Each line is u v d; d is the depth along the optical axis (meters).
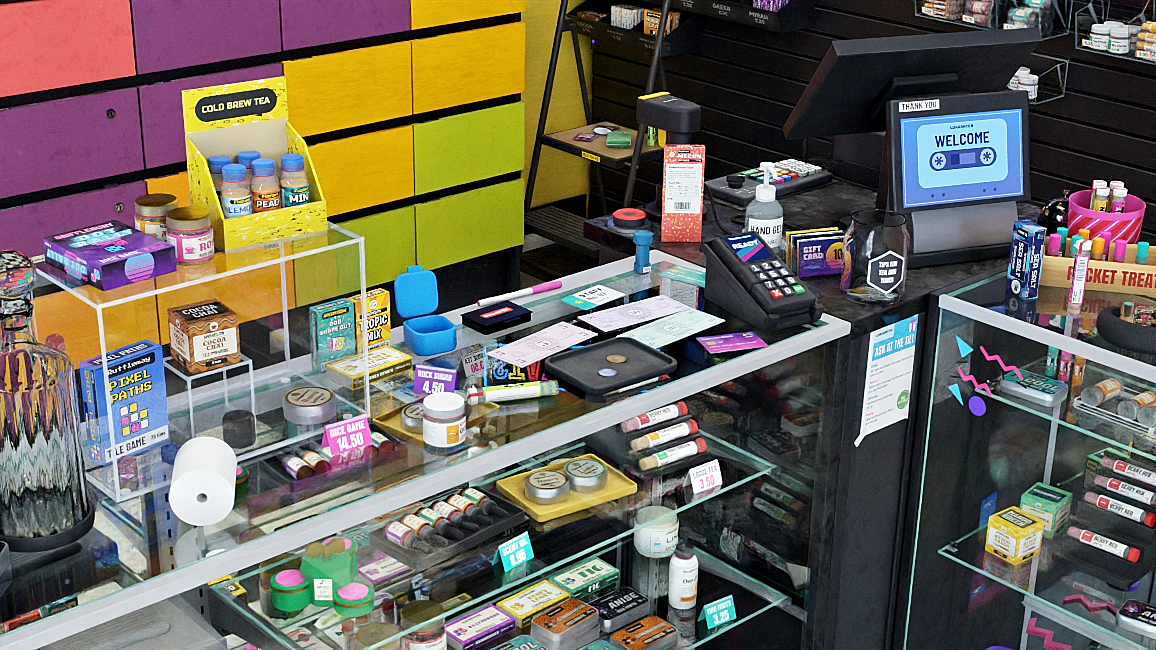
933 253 2.554
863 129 2.743
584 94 4.961
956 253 2.567
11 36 3.610
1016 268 2.439
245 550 1.726
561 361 2.185
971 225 2.571
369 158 4.373
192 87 3.951
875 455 2.499
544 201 5.539
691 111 2.673
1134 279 2.455
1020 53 2.653
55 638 1.590
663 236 2.640
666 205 2.620
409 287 2.227
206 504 1.761
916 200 2.537
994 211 2.584
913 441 2.562
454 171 4.587
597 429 2.038
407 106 4.407
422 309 2.242
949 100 2.534
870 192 2.906
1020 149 2.589
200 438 1.814
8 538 1.709
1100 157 4.158
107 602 1.628
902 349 2.461
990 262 2.583
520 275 5.163
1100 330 2.294
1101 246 2.470
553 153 5.501
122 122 3.853
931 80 2.628
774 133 4.944
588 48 5.467
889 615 2.660
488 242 4.753
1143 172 4.061
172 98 3.923
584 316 2.341
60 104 3.735
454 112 4.581
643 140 4.845
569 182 5.592
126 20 3.783
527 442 1.971
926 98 2.522
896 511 2.589
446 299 4.804
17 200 3.780
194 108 1.889
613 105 5.448
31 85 3.675
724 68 5.031
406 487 1.861
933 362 2.488
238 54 4.009
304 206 1.915
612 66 5.405
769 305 2.286
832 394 2.369
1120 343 2.260
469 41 4.485
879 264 2.375
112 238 1.825
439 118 4.511
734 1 4.900
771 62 4.883
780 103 4.899
